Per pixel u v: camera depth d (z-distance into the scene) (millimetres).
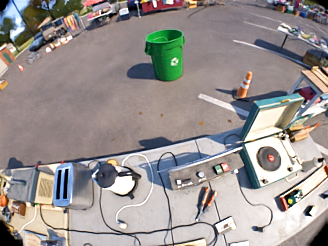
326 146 1118
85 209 571
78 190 545
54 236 483
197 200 587
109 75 2757
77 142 1782
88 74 2994
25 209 574
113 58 3284
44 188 567
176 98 2030
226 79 2158
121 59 3152
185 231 503
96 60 3440
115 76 2685
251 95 1868
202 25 4127
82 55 4023
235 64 2411
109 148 1657
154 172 708
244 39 3156
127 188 596
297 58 2423
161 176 689
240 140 742
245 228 456
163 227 527
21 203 576
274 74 2113
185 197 605
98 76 2826
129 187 609
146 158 759
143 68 2699
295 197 429
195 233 490
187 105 1916
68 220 572
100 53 3731
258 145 614
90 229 532
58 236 491
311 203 414
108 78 2687
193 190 621
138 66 2784
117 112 2028
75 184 544
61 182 531
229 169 489
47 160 1641
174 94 2089
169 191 635
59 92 2771
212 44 3051
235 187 590
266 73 2152
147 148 1592
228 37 3285
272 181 490
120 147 1647
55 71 3742
